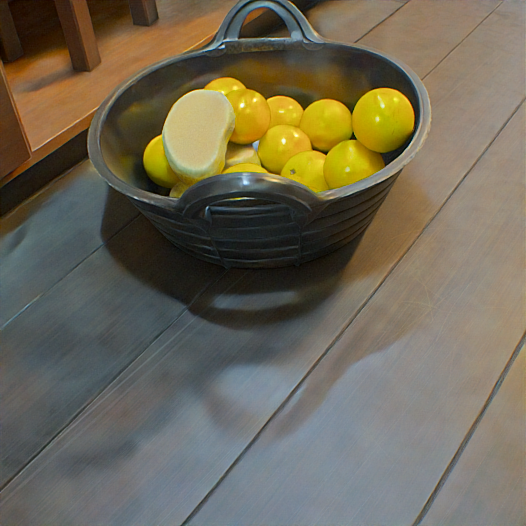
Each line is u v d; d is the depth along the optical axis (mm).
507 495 597
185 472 650
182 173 837
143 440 681
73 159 1055
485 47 1224
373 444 653
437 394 688
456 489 608
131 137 926
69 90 1057
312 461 647
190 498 629
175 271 860
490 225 866
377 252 850
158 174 898
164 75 978
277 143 911
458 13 1343
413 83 858
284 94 1022
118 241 914
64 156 1038
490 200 903
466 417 664
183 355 759
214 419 692
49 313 827
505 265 811
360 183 720
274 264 820
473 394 683
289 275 835
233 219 738
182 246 846
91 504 633
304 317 783
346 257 849
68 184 1025
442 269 817
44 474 661
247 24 1288
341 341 752
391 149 790
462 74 1157
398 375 710
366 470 633
